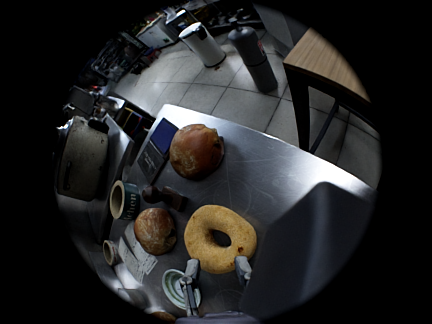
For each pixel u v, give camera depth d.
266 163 0.231
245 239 0.180
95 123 0.447
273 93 1.221
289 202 0.198
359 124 0.776
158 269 0.278
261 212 0.215
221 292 0.201
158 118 0.416
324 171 0.183
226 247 0.206
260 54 0.891
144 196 0.234
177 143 0.246
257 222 0.213
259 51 0.868
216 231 0.241
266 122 1.189
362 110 0.171
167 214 0.280
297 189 0.197
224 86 1.533
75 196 0.396
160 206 0.319
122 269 0.350
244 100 1.354
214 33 2.092
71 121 0.355
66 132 0.335
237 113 1.353
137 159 0.417
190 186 0.291
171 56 2.580
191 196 0.284
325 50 0.194
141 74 3.195
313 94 1.028
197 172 0.252
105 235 0.530
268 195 0.217
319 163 0.189
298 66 0.220
